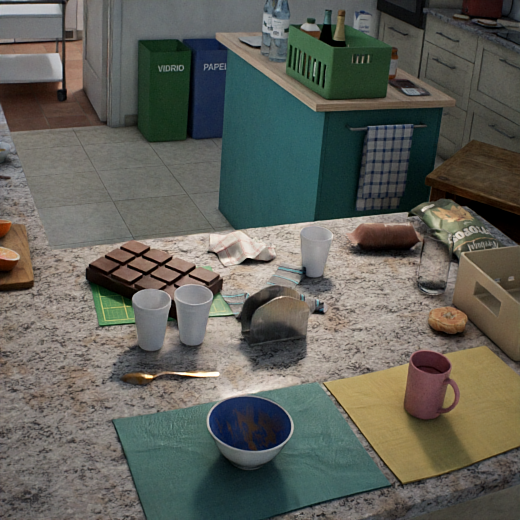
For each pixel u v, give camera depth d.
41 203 4.520
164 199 4.706
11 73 6.096
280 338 1.751
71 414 1.477
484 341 1.825
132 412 1.501
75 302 1.814
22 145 5.269
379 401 1.592
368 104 3.387
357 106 3.369
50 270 1.928
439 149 5.772
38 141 5.354
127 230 4.320
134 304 1.636
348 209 3.596
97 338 1.700
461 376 1.691
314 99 3.339
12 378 1.551
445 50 5.473
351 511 1.328
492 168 3.367
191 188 4.878
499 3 5.429
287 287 1.768
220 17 5.701
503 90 4.975
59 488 1.310
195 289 1.727
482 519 2.110
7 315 1.742
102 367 1.613
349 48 3.289
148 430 1.455
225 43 4.147
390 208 3.644
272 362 1.683
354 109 3.369
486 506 2.093
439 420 1.555
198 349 1.700
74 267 1.952
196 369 1.638
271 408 1.445
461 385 1.662
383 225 2.159
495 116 5.065
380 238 2.146
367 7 6.130
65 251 2.017
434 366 1.581
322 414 1.542
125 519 1.267
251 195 4.176
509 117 4.941
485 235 2.217
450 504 1.399
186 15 5.596
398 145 3.497
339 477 1.393
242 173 4.261
